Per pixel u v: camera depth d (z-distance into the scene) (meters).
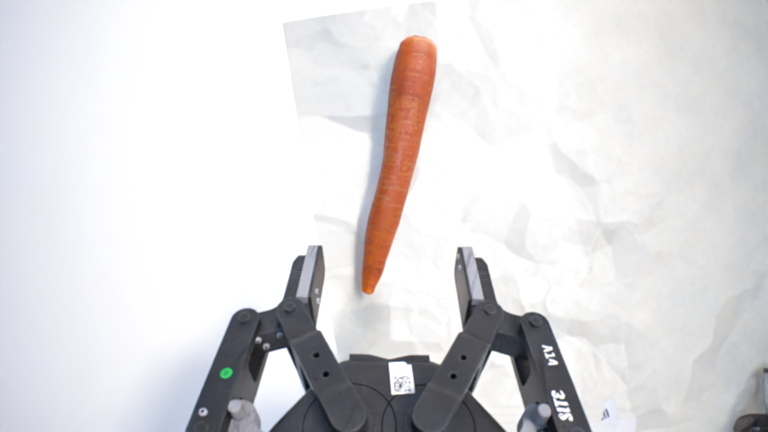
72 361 0.294
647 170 0.285
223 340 0.157
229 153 0.275
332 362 0.144
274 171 0.278
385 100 0.273
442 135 0.277
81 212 0.278
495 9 0.266
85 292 0.286
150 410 0.301
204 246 0.284
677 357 0.307
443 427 0.123
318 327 0.295
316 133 0.275
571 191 0.285
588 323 0.300
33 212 0.277
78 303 0.287
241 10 0.262
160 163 0.275
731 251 0.296
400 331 0.296
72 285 0.285
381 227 0.265
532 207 0.286
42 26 0.258
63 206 0.277
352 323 0.295
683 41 0.272
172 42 0.264
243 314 0.166
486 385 0.305
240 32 0.264
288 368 0.299
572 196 0.286
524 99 0.276
